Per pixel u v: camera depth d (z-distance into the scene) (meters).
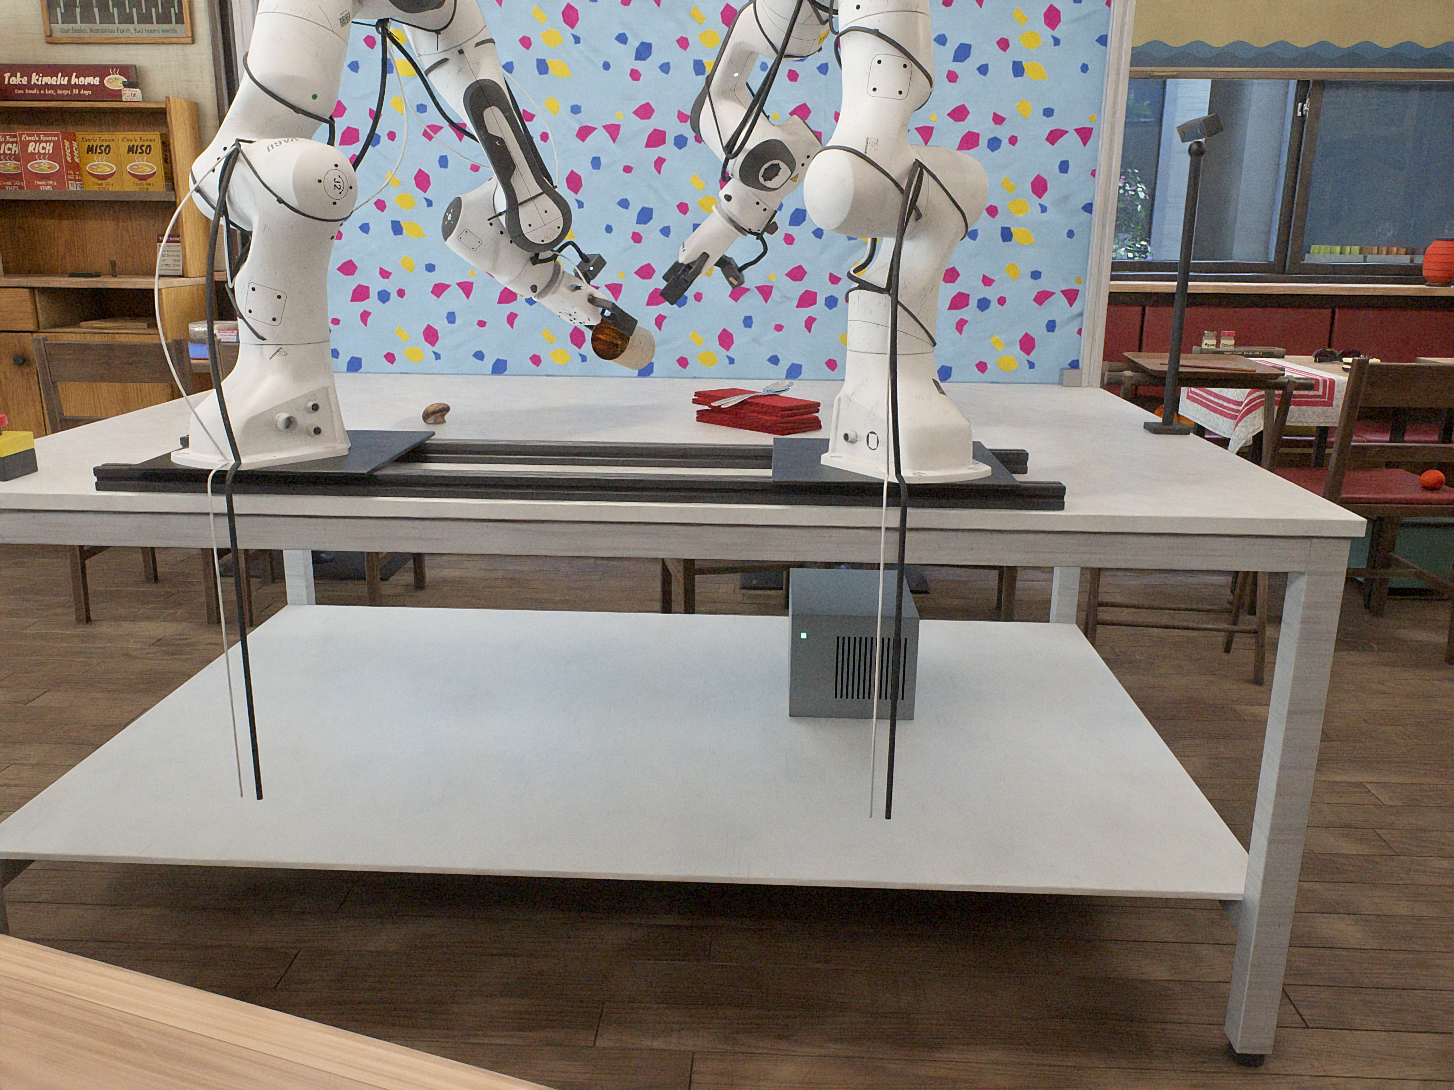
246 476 1.441
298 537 1.456
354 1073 0.273
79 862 2.068
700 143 2.479
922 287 1.421
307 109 1.455
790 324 2.568
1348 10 4.018
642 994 1.728
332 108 1.483
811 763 1.945
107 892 1.976
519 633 2.552
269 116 1.454
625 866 1.625
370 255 2.571
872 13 1.368
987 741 2.036
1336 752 2.561
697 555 1.438
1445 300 4.251
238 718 2.098
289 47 1.416
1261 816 1.522
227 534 1.459
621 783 1.868
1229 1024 1.611
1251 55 4.068
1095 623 2.991
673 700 2.198
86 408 4.170
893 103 1.367
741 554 1.435
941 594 3.646
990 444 1.841
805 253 2.528
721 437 1.877
